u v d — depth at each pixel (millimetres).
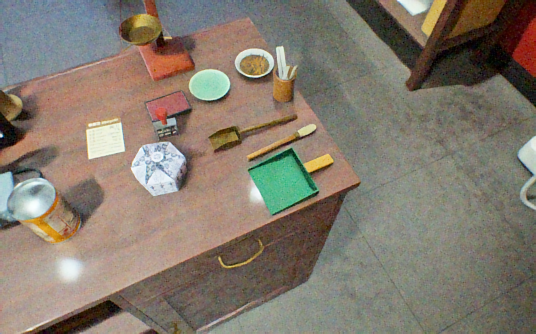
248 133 828
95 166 774
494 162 1838
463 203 1720
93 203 732
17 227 703
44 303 637
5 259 672
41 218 609
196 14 2318
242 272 980
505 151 1873
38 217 603
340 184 771
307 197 740
